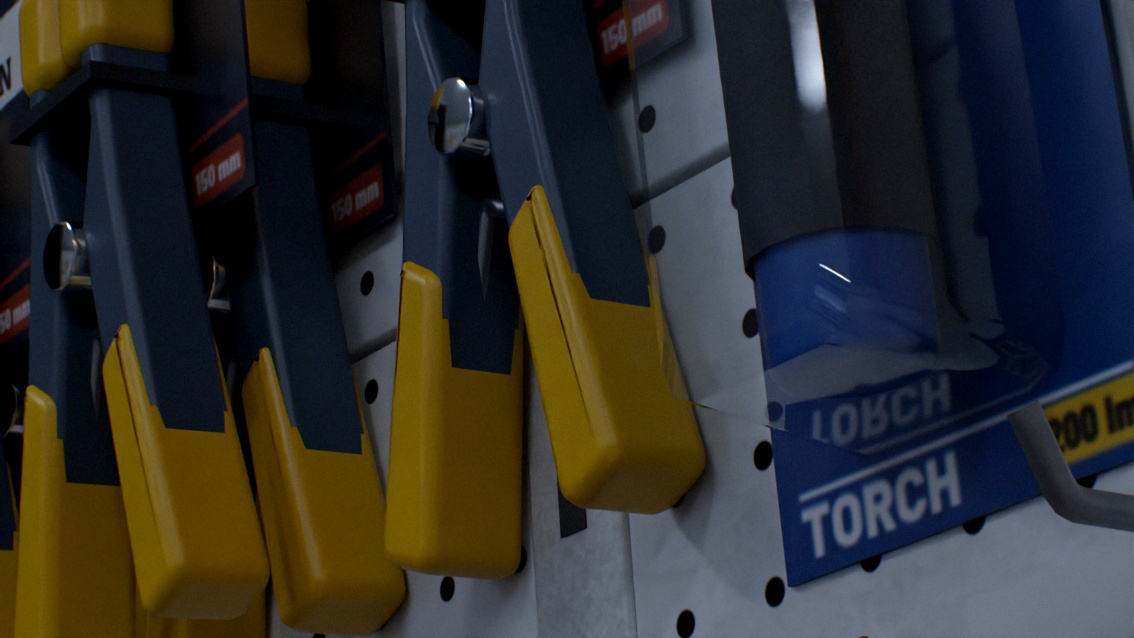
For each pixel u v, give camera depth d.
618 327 0.517
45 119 0.621
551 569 0.548
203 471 0.572
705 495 0.515
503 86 0.543
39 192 0.623
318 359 0.606
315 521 0.583
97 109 0.605
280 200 0.622
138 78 0.609
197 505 0.566
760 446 0.505
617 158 0.541
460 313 0.553
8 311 0.681
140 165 0.602
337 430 0.599
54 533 0.603
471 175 0.558
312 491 0.586
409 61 0.571
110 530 0.611
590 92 0.545
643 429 0.505
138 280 0.587
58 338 0.610
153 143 0.607
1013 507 0.451
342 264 0.632
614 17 0.554
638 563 0.528
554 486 0.552
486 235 0.557
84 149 0.631
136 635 0.663
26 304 0.673
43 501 0.605
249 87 0.597
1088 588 0.423
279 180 0.624
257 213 0.617
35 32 0.628
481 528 0.549
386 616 0.589
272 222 0.617
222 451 0.578
